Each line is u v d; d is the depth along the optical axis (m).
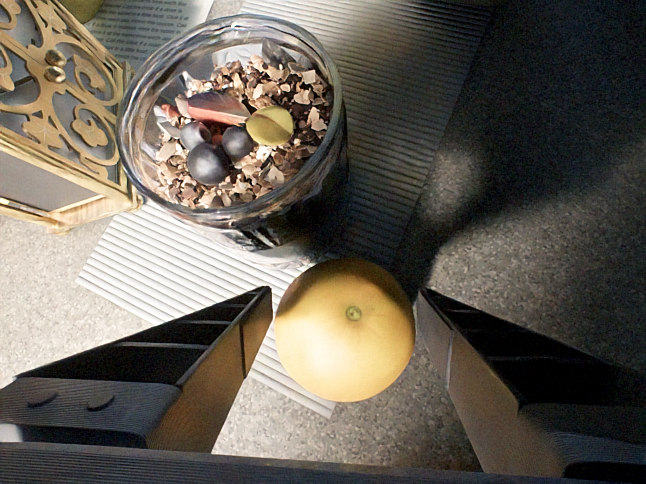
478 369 0.073
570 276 0.169
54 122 0.163
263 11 0.245
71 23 0.194
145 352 0.079
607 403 0.070
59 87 0.172
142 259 0.200
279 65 0.126
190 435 0.065
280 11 0.242
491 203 0.185
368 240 0.184
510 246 0.177
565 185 0.182
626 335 0.158
